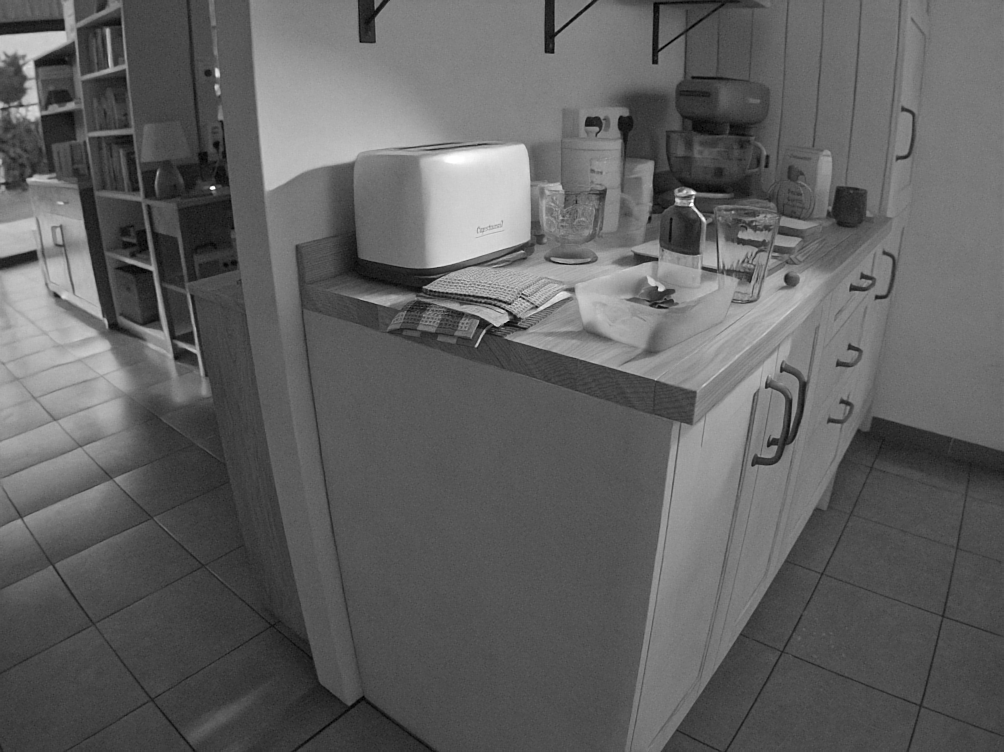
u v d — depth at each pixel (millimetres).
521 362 740
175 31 2713
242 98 858
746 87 1445
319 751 1181
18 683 1253
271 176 889
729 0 1450
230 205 2782
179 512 1926
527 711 951
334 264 992
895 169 1568
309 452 1065
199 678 1334
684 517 745
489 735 1046
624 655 779
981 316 1982
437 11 1042
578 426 714
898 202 1739
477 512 869
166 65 2730
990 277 1928
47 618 1458
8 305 4045
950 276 2014
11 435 2345
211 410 2579
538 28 1253
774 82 1636
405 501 967
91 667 1329
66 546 1735
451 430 849
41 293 4292
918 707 1207
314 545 1122
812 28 1525
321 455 1087
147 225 2839
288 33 846
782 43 1586
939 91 1854
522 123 1288
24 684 1253
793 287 937
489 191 949
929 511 1866
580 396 700
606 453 701
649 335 751
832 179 1625
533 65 1269
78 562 1673
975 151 1842
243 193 923
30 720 1165
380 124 1016
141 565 1683
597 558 757
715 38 1693
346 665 1255
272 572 1446
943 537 1741
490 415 795
